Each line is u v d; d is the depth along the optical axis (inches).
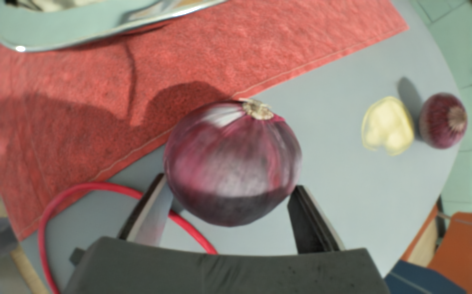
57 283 4.04
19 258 21.54
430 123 6.96
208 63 6.02
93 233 4.77
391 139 7.66
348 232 6.64
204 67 5.98
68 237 4.50
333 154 6.82
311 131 6.71
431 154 8.57
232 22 6.40
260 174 3.09
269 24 6.73
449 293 7.56
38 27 2.28
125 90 5.35
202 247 5.50
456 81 26.50
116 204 5.08
